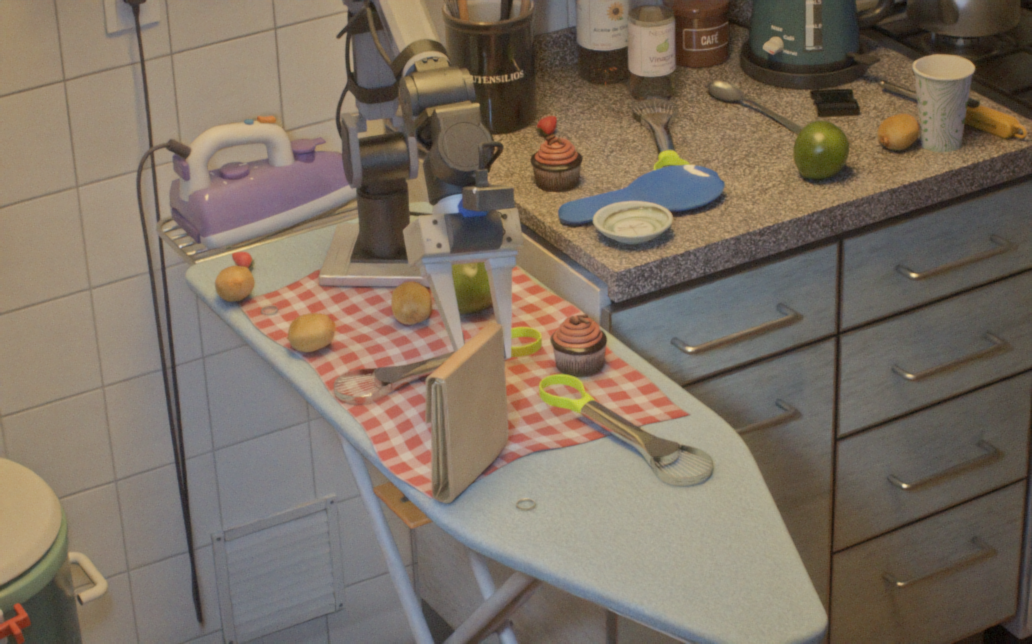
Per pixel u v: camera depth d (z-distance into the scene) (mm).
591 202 3103
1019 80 3538
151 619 3562
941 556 3498
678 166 3157
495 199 2550
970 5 3558
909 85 3427
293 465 3585
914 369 3319
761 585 2447
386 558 3077
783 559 2486
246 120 3179
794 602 2419
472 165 2571
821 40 3406
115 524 3467
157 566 3531
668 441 2668
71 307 3296
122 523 3472
